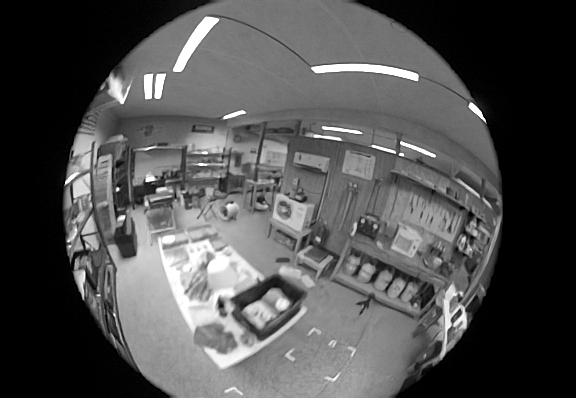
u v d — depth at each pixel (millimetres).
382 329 1131
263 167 6493
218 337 509
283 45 705
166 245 1101
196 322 577
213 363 634
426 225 1526
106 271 650
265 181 4438
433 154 1886
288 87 1760
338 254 2724
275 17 287
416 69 327
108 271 714
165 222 2731
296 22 346
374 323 1272
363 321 1345
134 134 2246
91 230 682
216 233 1543
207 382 365
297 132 2984
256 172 4040
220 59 904
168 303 1100
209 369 541
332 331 1247
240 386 446
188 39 331
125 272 1052
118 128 1591
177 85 1299
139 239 1855
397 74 565
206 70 1101
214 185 5191
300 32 483
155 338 550
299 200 2705
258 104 2764
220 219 3559
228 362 397
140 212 2716
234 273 747
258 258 2484
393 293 1502
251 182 4021
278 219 3009
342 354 894
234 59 956
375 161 2035
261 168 6431
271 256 2609
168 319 895
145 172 3095
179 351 586
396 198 1885
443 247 1251
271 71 1294
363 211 2314
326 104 2163
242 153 5591
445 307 507
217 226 3207
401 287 1422
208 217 3514
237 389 397
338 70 963
